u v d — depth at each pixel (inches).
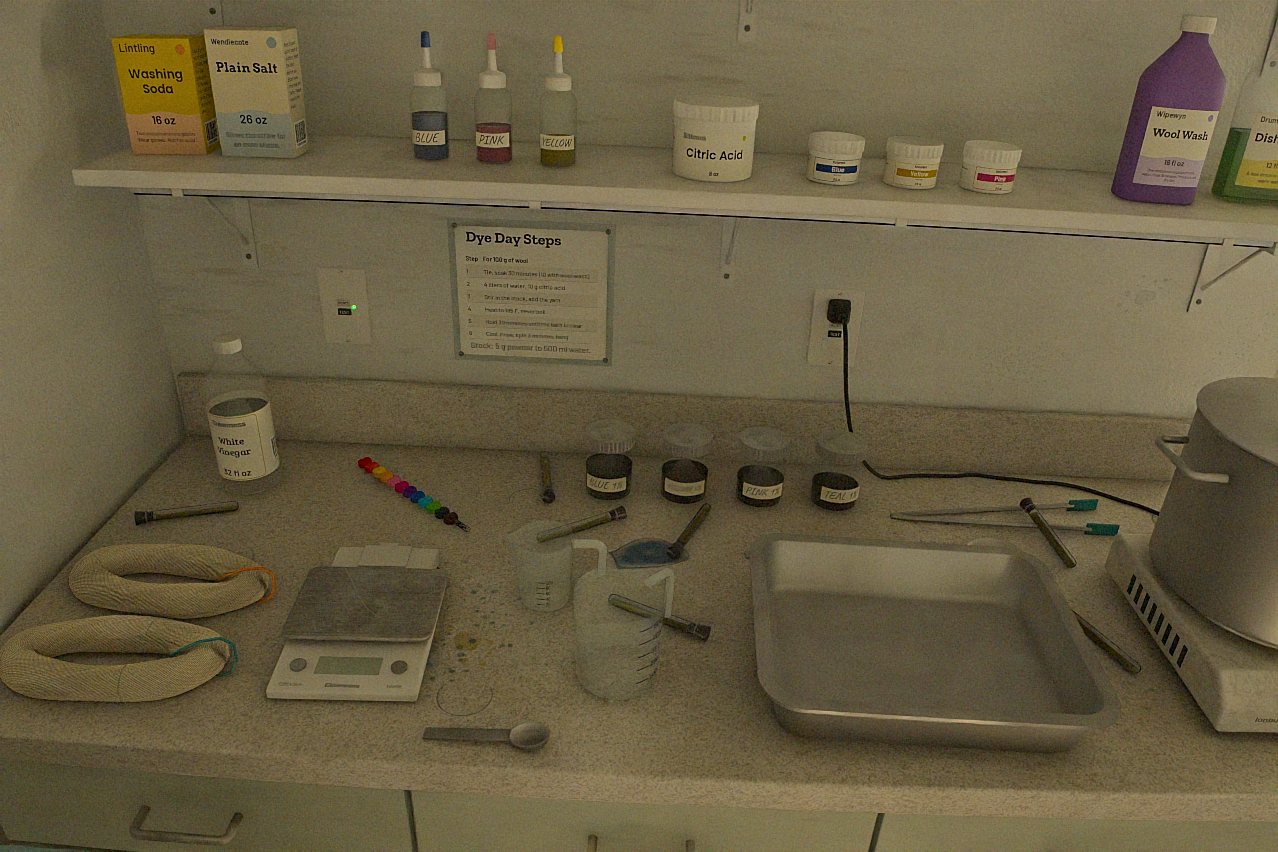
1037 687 37.60
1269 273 48.76
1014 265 49.05
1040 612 39.82
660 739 34.72
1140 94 39.11
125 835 37.32
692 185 39.21
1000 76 44.56
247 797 35.87
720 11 43.59
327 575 40.92
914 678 37.88
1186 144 39.05
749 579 43.87
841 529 47.98
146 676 34.77
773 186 39.69
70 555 44.21
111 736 33.51
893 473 53.41
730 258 48.54
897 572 42.55
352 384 52.26
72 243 43.19
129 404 48.98
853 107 45.50
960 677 38.01
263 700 35.57
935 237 48.48
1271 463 33.37
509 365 52.70
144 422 50.60
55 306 42.17
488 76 39.93
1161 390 52.25
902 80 44.81
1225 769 34.06
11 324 39.15
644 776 33.15
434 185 38.52
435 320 51.51
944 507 50.28
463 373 53.01
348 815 36.15
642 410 52.49
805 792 33.23
